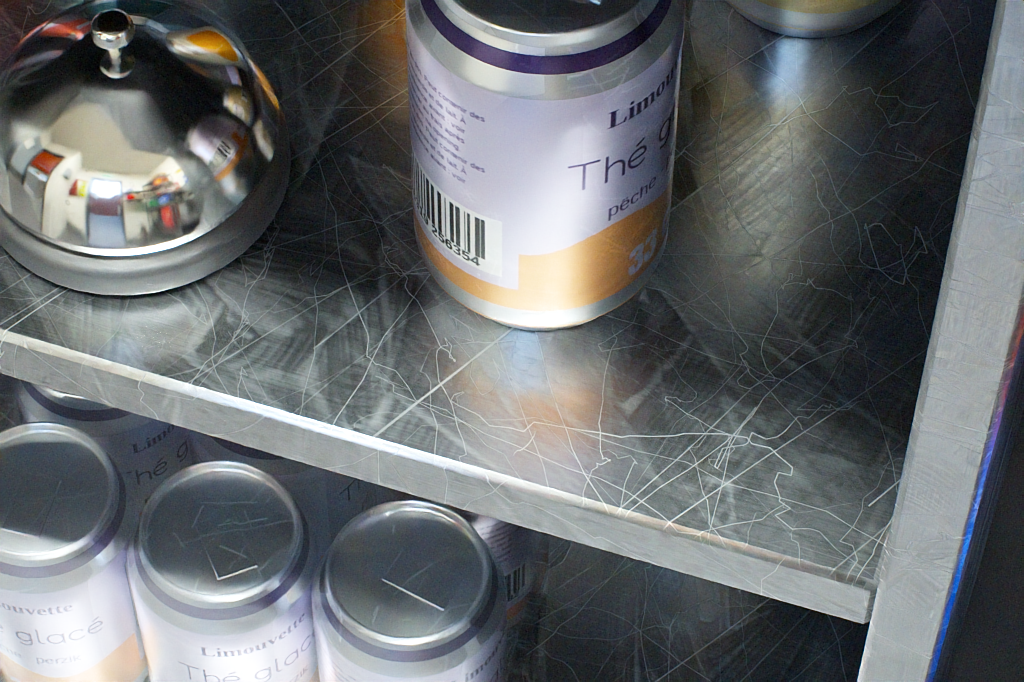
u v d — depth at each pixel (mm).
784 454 719
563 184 681
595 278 715
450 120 675
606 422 725
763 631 1077
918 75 792
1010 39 504
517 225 694
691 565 716
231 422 735
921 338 740
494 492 719
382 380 732
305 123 781
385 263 754
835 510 709
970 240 551
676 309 745
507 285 715
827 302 747
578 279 713
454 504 730
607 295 724
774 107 785
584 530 719
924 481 619
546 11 655
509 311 724
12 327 741
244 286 749
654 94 673
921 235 760
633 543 717
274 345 738
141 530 965
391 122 782
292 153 775
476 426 724
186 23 744
